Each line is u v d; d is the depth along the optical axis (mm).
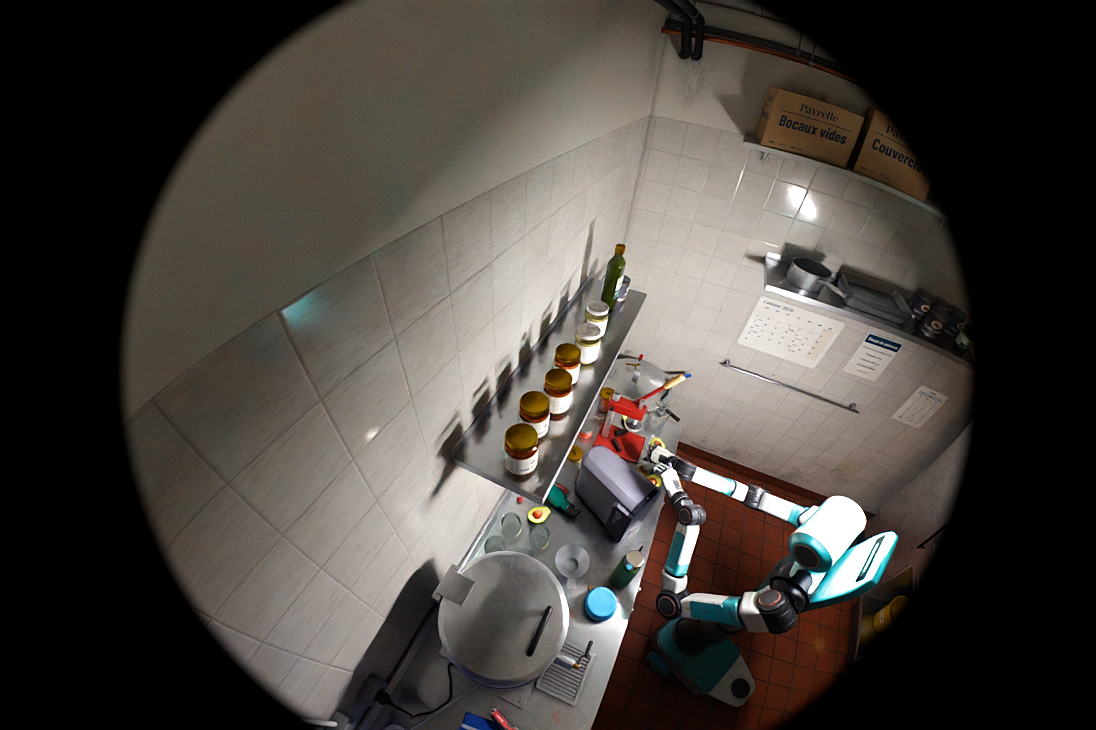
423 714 1038
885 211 1422
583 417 1071
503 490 1549
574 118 896
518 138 699
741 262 1866
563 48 713
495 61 545
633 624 2031
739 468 2794
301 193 356
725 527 2494
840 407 2052
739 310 2032
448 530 1109
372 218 457
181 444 319
